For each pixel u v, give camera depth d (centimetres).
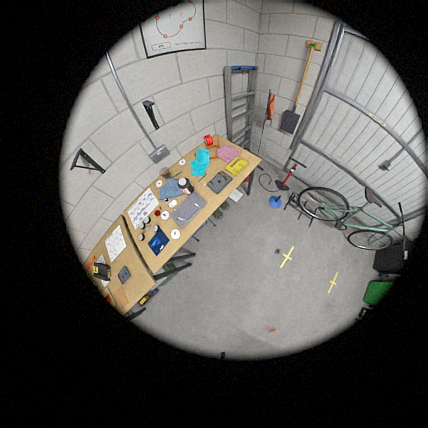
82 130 17.9
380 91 35.3
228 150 97.2
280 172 181.5
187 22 22.8
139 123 44.9
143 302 51.3
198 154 84.1
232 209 143.5
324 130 98.6
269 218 138.2
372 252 93.3
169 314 55.2
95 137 26.0
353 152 88.1
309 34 38.4
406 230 52.6
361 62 31.8
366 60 27.7
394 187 62.2
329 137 99.9
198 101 72.3
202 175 82.0
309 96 82.8
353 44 25.3
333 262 98.8
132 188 61.2
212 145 98.7
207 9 20.7
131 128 43.3
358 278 75.5
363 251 98.6
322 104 82.2
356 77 43.5
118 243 43.8
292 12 27.6
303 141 124.8
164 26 17.9
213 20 29.6
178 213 63.3
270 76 90.4
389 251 64.7
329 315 53.2
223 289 86.3
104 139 31.2
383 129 50.7
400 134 38.3
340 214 139.1
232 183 79.5
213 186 77.1
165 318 50.0
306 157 139.8
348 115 70.7
